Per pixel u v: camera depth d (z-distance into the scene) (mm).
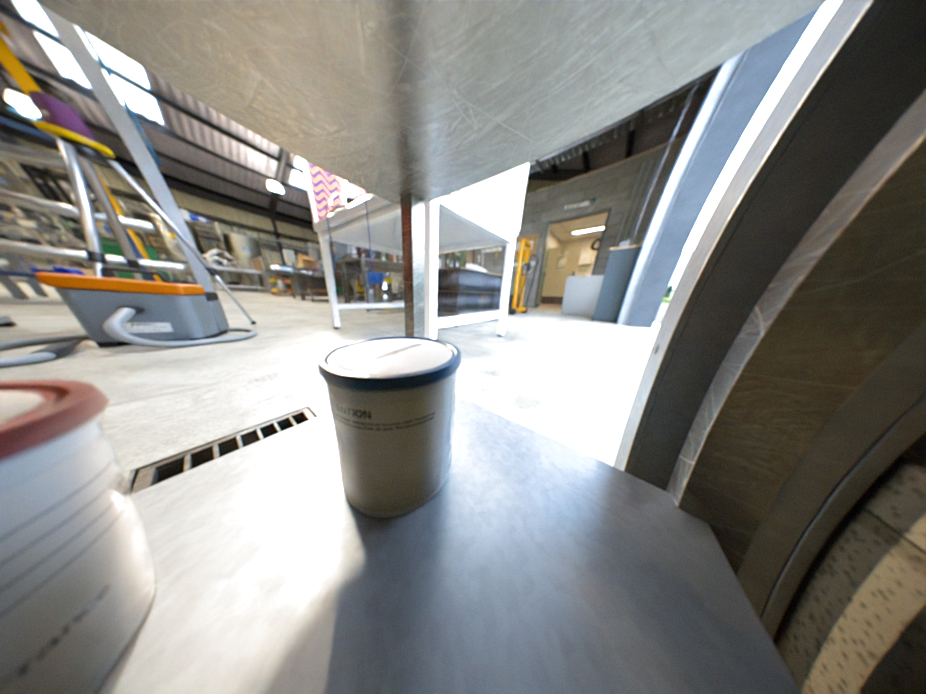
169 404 630
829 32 193
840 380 145
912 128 134
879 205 132
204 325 1249
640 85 176
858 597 189
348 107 192
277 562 150
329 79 173
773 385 155
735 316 194
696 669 126
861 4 171
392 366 152
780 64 1895
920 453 188
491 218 1178
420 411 149
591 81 169
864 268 135
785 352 151
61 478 100
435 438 168
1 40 2508
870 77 162
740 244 187
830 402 148
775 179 177
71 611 108
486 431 277
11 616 97
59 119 1296
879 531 182
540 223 5034
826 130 168
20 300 2421
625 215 4112
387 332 1710
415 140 220
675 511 195
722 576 161
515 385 797
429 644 120
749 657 134
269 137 240
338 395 144
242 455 234
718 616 144
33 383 120
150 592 138
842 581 196
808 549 208
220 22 157
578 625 130
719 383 178
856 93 164
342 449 163
